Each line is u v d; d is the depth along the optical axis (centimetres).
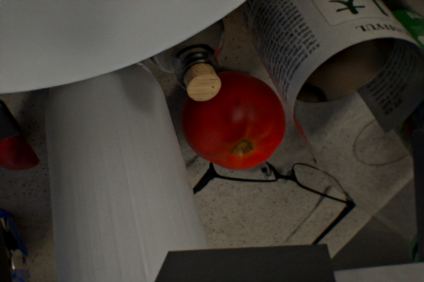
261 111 36.1
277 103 37.3
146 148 29.2
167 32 25.3
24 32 24.0
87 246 25.4
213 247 52.7
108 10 24.2
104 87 32.2
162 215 26.2
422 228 9.9
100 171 27.9
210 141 36.1
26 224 45.6
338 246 57.0
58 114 32.3
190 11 24.9
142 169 28.0
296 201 51.0
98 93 31.8
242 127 35.7
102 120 30.3
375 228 84.8
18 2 23.1
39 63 25.0
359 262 77.5
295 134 45.5
